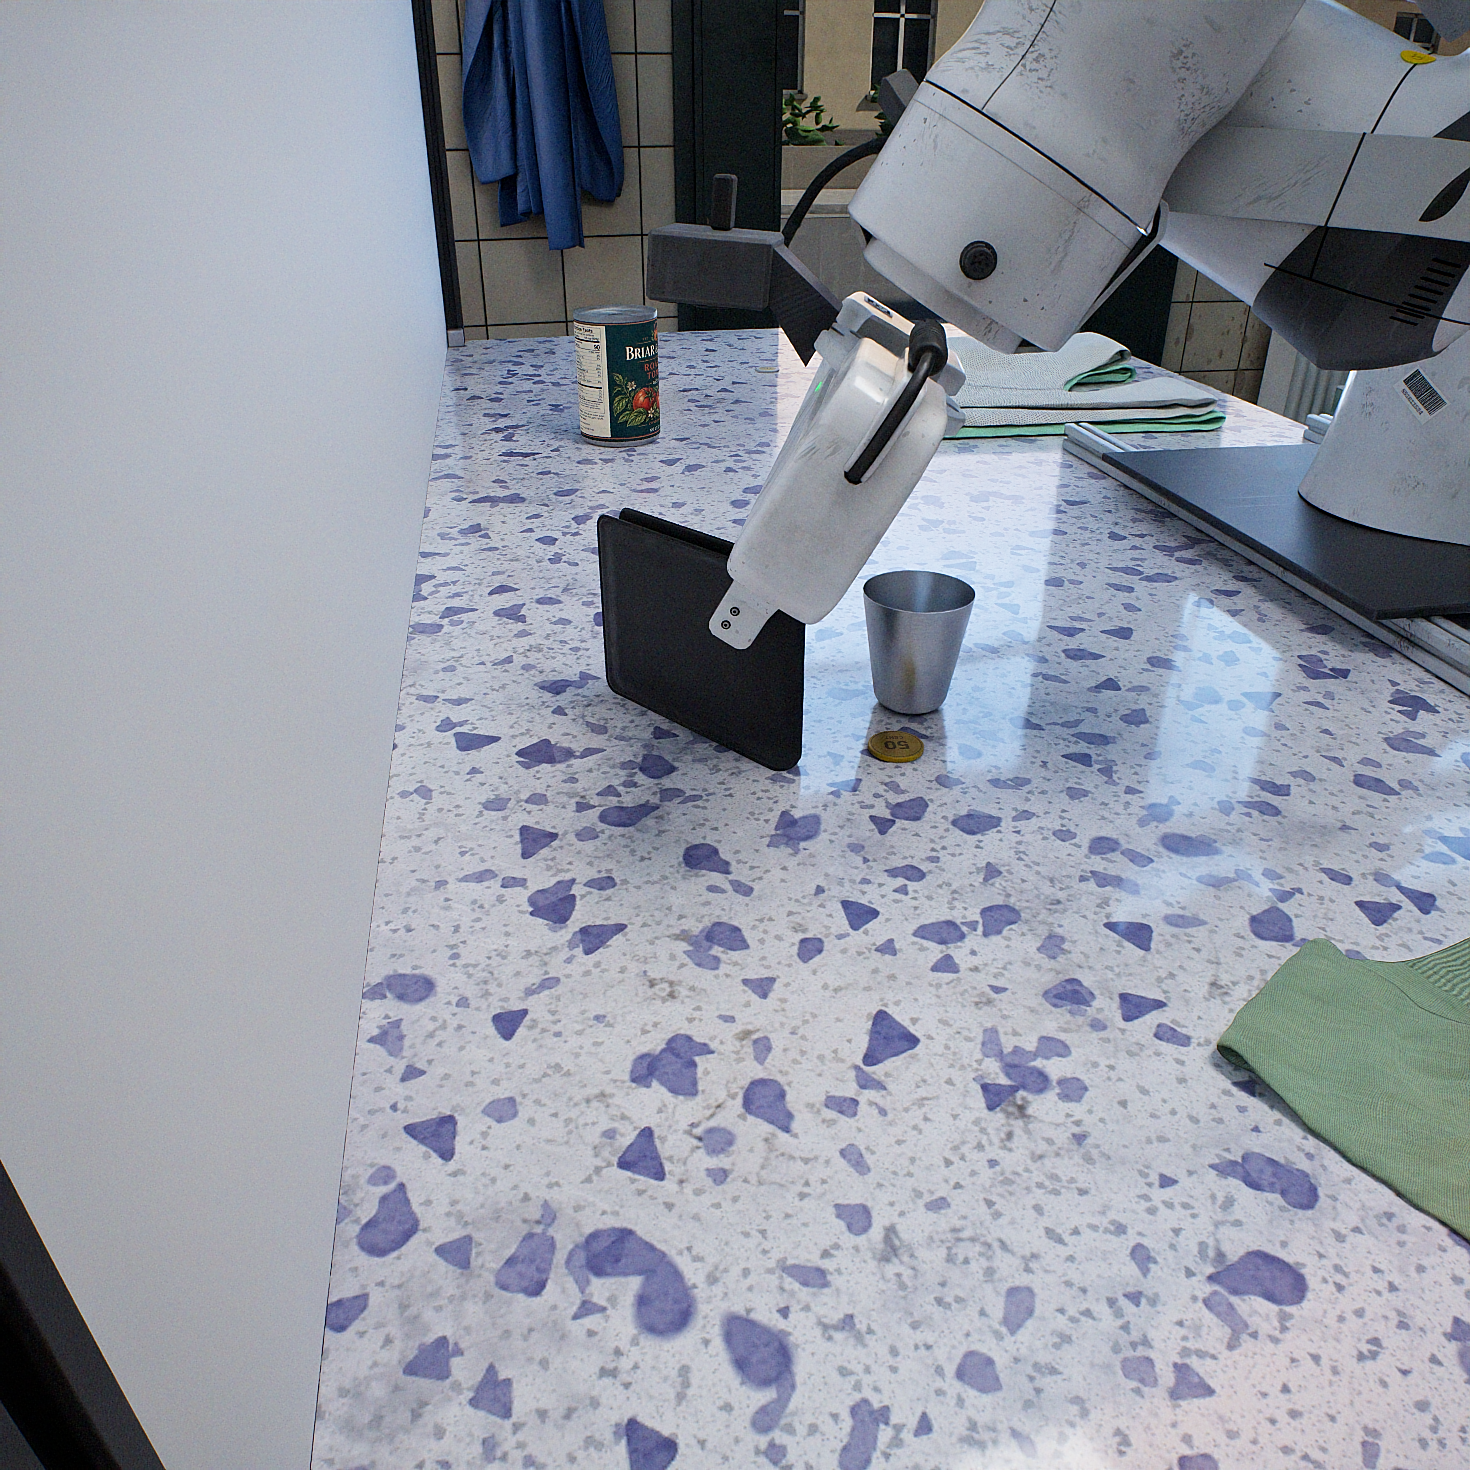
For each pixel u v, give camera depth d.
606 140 1.945
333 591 0.371
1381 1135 0.294
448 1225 0.278
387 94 0.750
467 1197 0.285
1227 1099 0.313
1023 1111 0.310
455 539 0.716
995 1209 0.282
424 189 1.096
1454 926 0.378
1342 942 0.372
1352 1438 0.229
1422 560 0.615
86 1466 0.091
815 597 0.338
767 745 0.464
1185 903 0.391
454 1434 0.232
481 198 1.989
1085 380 1.110
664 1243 0.274
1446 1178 0.284
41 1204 0.126
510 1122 0.307
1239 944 0.371
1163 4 0.300
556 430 0.954
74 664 0.153
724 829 0.431
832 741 0.490
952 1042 0.333
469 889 0.398
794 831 0.430
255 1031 0.225
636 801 0.448
